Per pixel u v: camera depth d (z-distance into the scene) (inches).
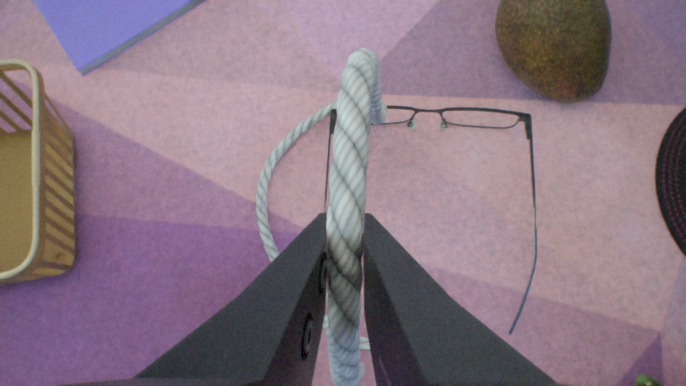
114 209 16.37
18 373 15.18
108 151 16.90
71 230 16.03
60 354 15.27
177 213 16.24
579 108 16.53
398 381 3.49
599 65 14.95
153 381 2.64
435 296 3.59
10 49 18.10
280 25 17.84
